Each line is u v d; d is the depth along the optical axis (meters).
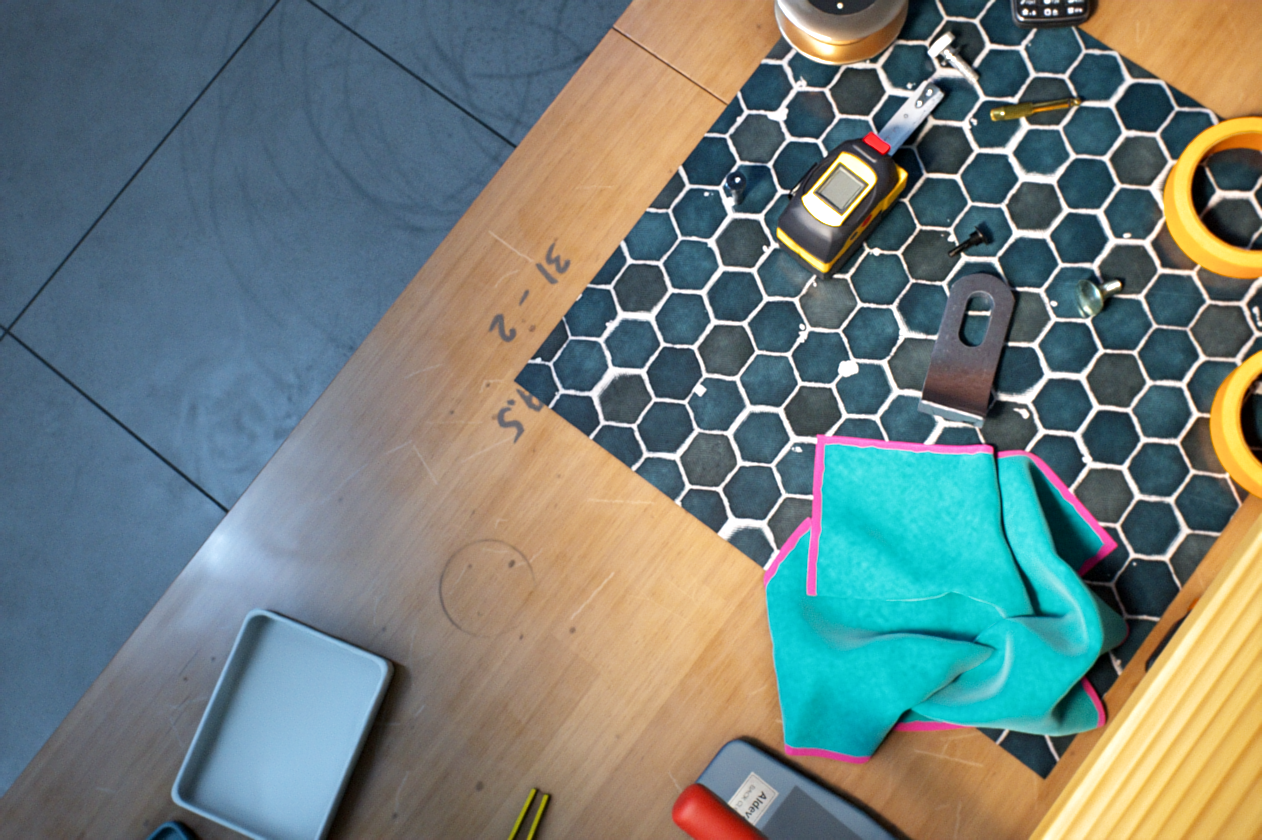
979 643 0.882
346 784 0.917
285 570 0.955
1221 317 0.918
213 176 1.967
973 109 0.962
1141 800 0.410
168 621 0.957
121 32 2.025
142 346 1.931
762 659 0.910
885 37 0.948
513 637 0.930
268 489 0.967
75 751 0.947
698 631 0.917
